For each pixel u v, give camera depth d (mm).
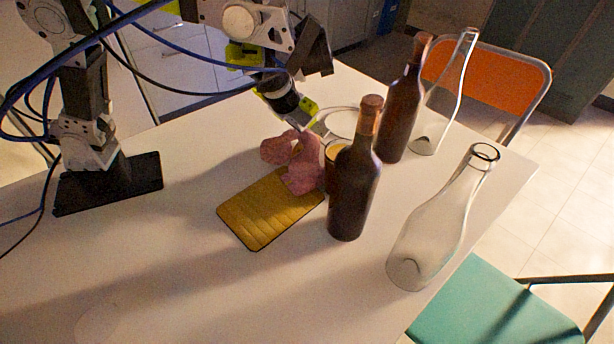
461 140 781
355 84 971
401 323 460
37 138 469
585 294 1245
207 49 1823
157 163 676
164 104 1843
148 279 498
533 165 721
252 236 555
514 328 739
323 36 415
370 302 482
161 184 632
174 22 1610
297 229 575
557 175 1739
